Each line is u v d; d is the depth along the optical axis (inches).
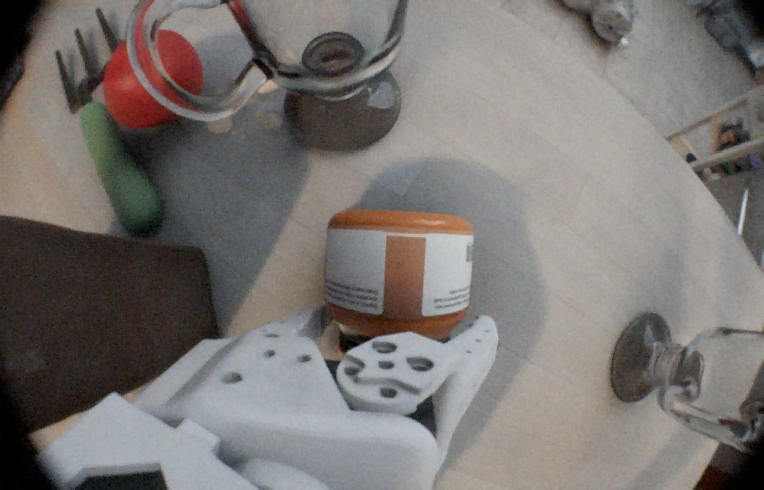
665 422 6.03
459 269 4.04
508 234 6.35
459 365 2.53
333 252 4.17
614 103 7.03
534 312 6.19
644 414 6.03
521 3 49.98
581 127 6.81
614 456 5.84
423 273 3.74
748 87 58.26
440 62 6.75
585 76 7.06
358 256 3.83
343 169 6.29
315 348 2.41
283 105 6.38
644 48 52.08
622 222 6.59
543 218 6.44
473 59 6.82
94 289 2.45
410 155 6.41
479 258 6.25
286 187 6.18
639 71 50.57
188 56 4.64
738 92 56.33
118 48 3.73
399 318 3.70
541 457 5.78
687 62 53.88
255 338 2.44
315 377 1.97
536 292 6.24
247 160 6.19
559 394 6.00
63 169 5.81
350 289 3.89
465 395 2.95
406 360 2.27
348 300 3.90
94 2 6.59
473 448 5.75
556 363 6.08
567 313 6.23
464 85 6.70
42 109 5.93
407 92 6.59
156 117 4.71
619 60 50.31
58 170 5.78
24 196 5.55
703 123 34.84
